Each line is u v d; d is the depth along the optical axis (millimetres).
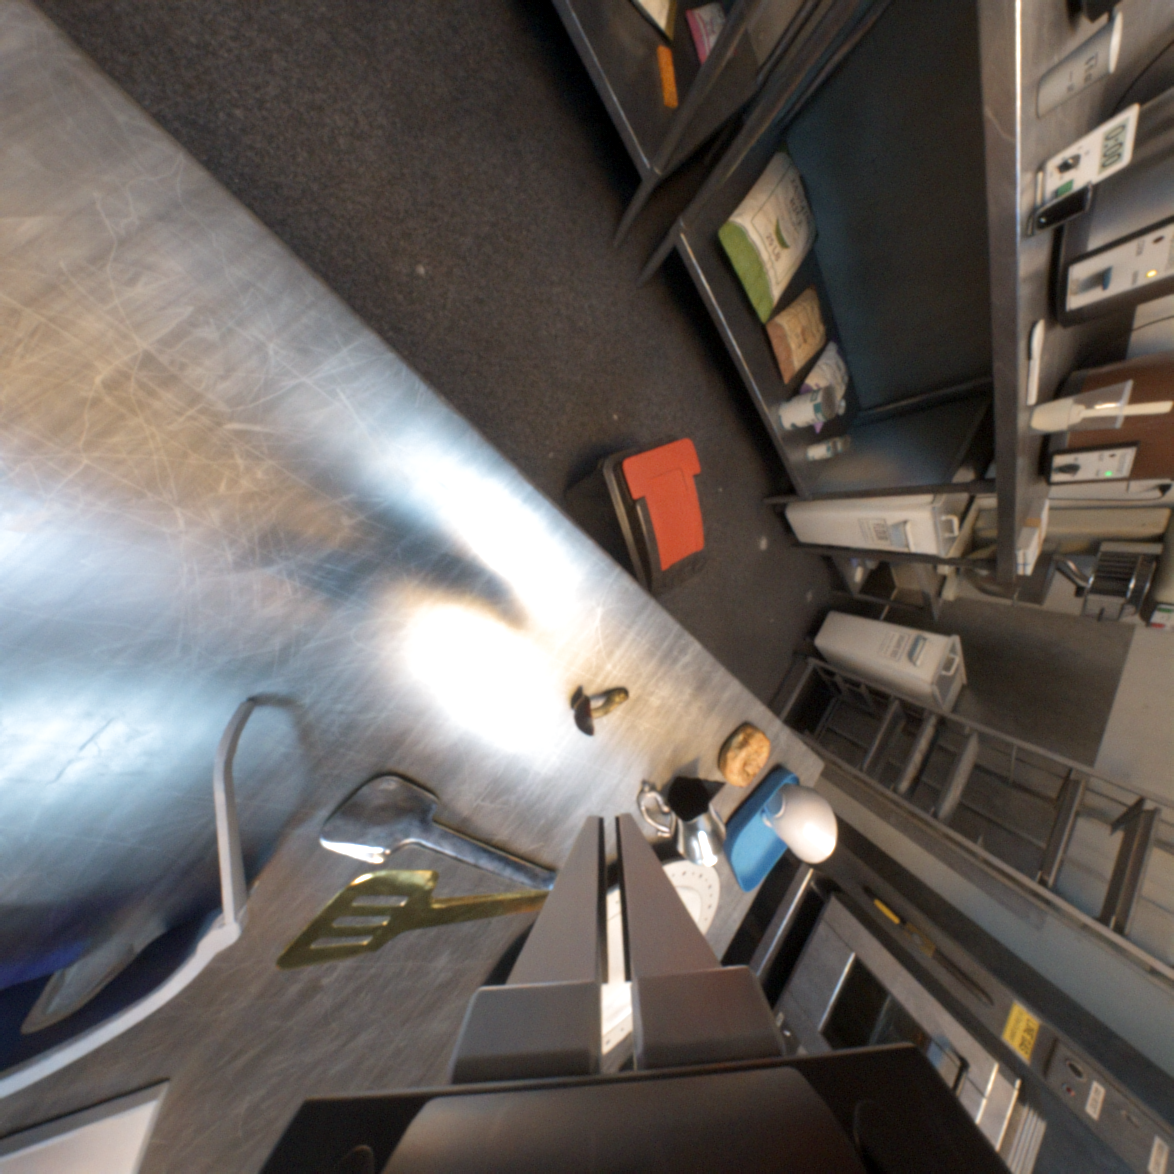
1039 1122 780
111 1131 155
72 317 117
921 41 756
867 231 1075
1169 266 557
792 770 506
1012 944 1252
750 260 920
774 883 1871
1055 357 834
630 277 1087
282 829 179
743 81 896
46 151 108
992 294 603
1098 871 1223
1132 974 1066
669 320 1194
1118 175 556
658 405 1234
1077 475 880
